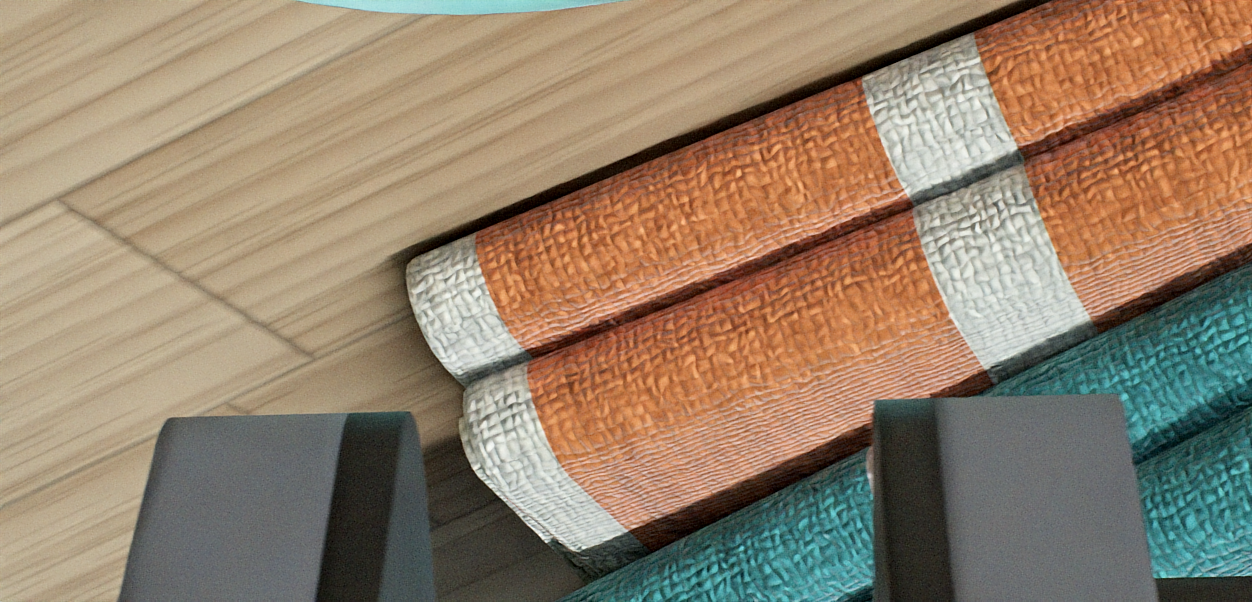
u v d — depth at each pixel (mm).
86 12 263
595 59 288
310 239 302
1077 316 299
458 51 282
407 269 306
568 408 300
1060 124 295
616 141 301
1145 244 291
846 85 299
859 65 301
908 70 297
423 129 291
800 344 296
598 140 300
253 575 92
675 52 291
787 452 309
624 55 289
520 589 379
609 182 302
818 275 296
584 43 286
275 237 300
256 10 269
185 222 294
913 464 95
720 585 308
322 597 91
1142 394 293
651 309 305
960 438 96
